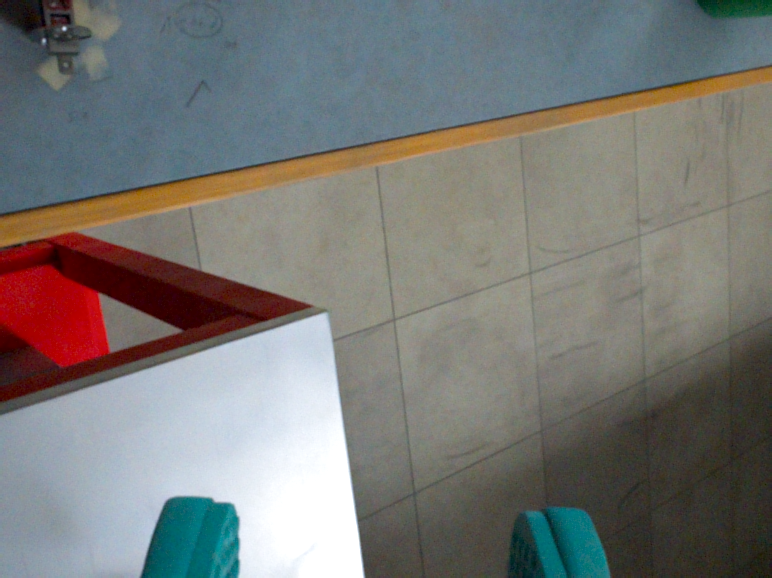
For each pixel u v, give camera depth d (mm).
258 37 418
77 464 480
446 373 1566
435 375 1551
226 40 408
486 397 1636
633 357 1892
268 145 429
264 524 560
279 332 547
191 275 702
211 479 532
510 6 512
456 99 497
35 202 367
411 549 1574
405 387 1513
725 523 2219
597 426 1849
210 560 121
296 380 559
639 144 1805
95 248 859
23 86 358
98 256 819
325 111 446
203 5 399
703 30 627
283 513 568
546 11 531
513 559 142
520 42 521
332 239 1379
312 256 1361
